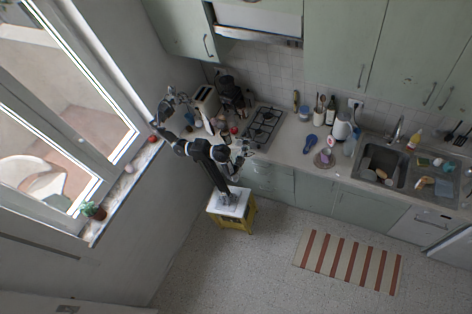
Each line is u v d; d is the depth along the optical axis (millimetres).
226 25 1359
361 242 2619
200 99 1938
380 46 1151
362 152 1947
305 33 1213
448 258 2361
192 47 1504
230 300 2398
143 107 1638
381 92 1374
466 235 1880
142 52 1463
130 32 1347
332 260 2543
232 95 1959
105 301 1811
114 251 1763
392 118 1864
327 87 1813
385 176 1948
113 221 1676
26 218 1153
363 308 2361
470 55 1046
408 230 2254
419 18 992
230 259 2557
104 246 1663
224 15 1301
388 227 2326
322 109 1918
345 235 2650
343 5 1045
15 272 1172
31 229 1189
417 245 2588
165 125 1860
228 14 1289
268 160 1938
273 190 2416
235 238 2646
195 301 2394
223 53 1546
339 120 1814
